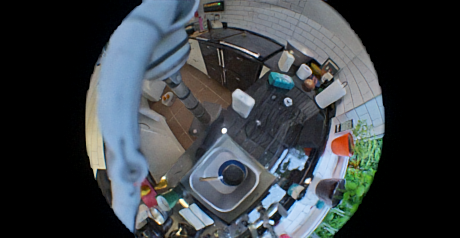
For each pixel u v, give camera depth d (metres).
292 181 0.323
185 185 0.349
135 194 0.073
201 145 0.381
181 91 0.487
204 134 0.397
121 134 0.064
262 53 0.579
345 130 0.251
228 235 0.086
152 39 0.065
